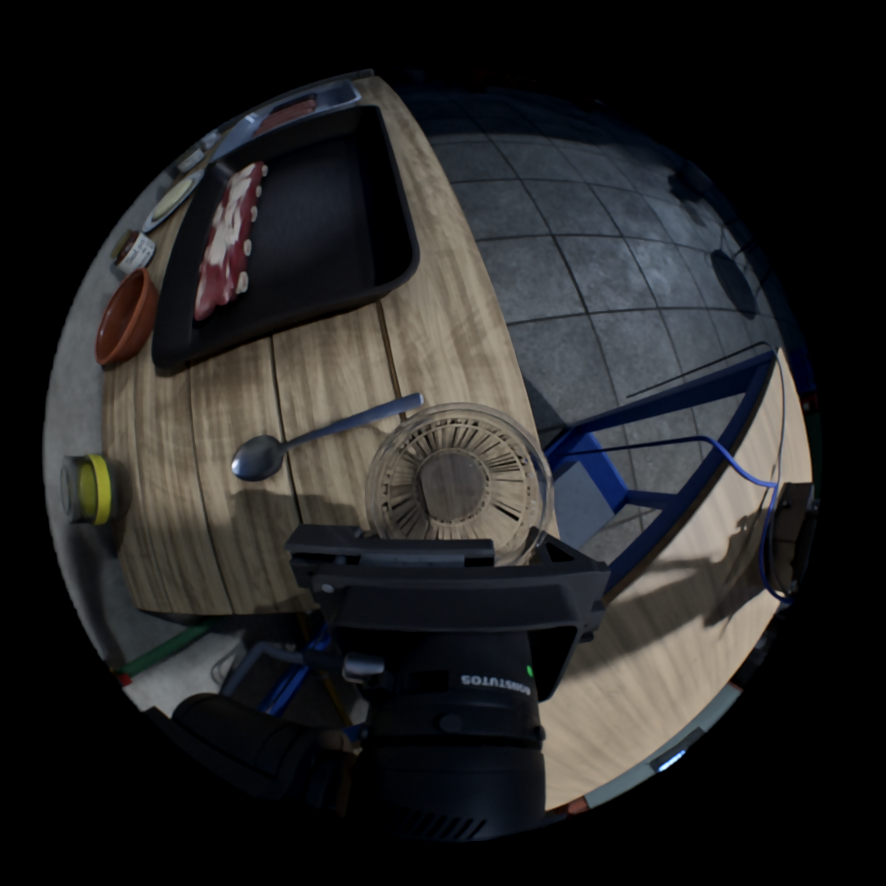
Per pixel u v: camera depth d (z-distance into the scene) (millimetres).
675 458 1069
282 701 440
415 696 71
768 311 1101
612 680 192
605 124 1202
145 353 294
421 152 302
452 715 62
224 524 282
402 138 305
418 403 282
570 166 1150
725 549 196
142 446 288
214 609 277
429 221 295
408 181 299
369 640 121
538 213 1130
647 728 186
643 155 1173
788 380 202
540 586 103
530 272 1113
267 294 292
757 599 190
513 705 69
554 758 188
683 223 1131
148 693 202
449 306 289
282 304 291
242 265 276
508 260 1117
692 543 197
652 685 190
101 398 304
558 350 1096
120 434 290
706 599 194
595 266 1113
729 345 1090
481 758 51
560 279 1111
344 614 95
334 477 283
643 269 1112
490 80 1072
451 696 69
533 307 1105
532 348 1097
